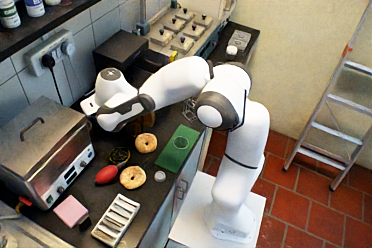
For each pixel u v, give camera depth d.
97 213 0.930
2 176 0.843
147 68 1.394
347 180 2.173
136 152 1.111
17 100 0.957
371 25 1.580
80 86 1.186
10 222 0.875
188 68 0.695
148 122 1.183
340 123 2.112
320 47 1.805
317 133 2.269
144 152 1.099
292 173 2.164
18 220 0.881
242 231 1.071
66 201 0.930
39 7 0.741
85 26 1.138
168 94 0.756
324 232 1.861
